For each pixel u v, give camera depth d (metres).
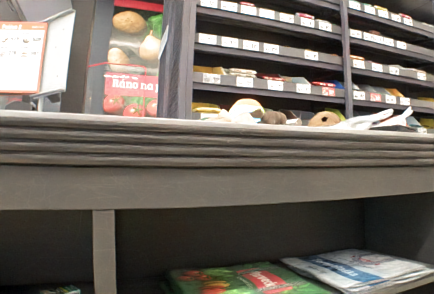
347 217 1.395
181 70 1.297
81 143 0.572
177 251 1.064
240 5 1.481
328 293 0.805
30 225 0.867
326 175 0.824
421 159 0.968
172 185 0.653
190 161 0.658
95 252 0.572
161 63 1.967
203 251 1.104
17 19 3.100
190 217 1.100
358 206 1.428
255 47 1.491
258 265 1.082
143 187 0.626
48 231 0.889
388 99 1.833
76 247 0.921
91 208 0.576
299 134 0.782
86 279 0.920
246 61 1.796
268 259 1.209
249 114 0.933
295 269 1.115
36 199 0.532
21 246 0.846
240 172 0.723
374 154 0.881
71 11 1.242
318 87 1.624
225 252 1.139
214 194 0.691
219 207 1.151
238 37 1.790
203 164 0.671
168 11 1.875
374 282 0.892
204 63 1.685
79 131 0.573
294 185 0.780
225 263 1.134
